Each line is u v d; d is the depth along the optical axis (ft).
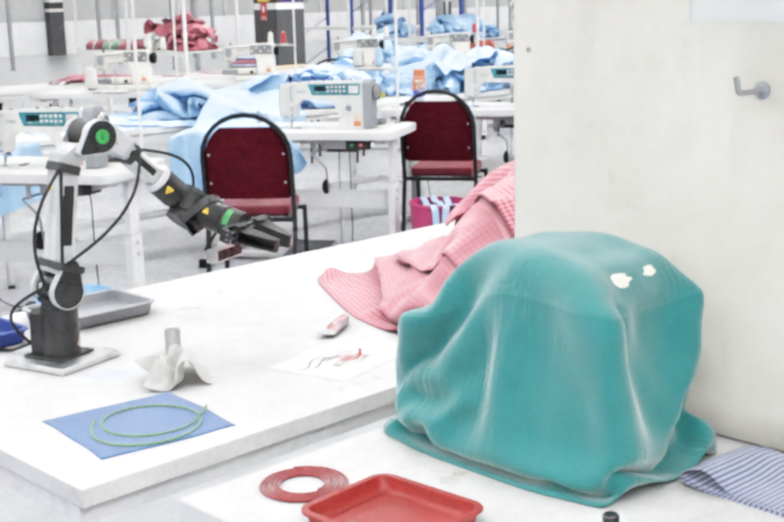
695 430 5.543
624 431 5.017
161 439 5.944
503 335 5.354
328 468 5.500
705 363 5.791
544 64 6.185
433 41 41.383
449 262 7.684
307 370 7.007
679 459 5.446
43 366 7.092
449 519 4.917
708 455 5.570
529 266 5.312
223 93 25.501
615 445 5.015
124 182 17.283
